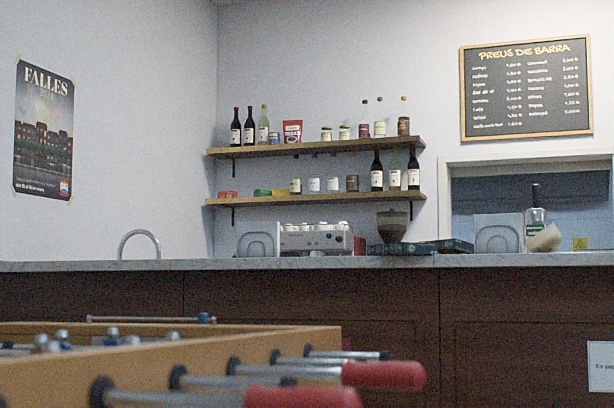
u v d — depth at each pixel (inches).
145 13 176.49
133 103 170.36
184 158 192.12
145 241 173.28
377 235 192.37
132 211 168.54
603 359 92.19
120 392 28.32
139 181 171.68
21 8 136.20
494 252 95.93
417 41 194.39
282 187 201.81
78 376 27.54
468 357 97.44
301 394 25.86
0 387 23.79
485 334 97.08
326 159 198.76
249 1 210.36
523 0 187.04
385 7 198.04
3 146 130.73
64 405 26.73
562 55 182.19
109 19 162.44
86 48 154.30
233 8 211.98
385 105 195.28
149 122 176.61
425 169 190.29
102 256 157.23
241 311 107.62
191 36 197.86
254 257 105.65
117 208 163.00
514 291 96.52
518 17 186.99
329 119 199.66
